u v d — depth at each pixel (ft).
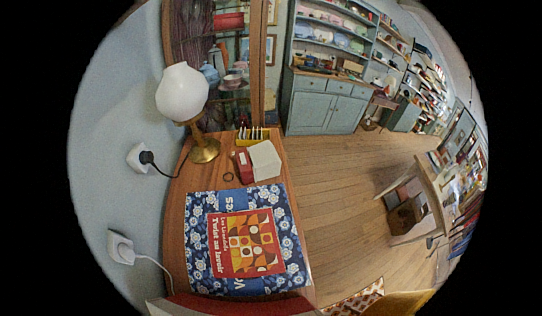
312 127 5.250
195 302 0.336
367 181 4.322
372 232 3.007
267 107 4.614
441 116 6.762
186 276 0.578
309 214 3.499
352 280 2.041
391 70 4.404
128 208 0.485
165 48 0.710
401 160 5.251
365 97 4.308
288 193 1.243
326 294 1.853
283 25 3.082
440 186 1.356
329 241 2.955
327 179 4.314
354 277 2.098
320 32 3.238
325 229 3.199
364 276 2.045
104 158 0.300
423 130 8.289
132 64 0.397
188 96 0.772
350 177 4.410
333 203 3.739
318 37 3.370
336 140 5.691
